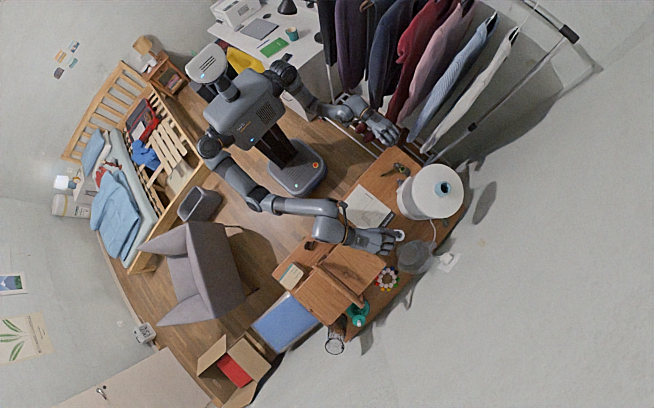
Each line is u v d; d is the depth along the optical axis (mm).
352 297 552
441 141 1558
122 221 1409
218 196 1896
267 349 1293
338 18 617
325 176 1787
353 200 834
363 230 582
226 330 1692
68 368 642
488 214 597
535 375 138
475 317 337
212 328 1708
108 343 1224
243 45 1389
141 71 1783
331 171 1867
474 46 429
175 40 1930
